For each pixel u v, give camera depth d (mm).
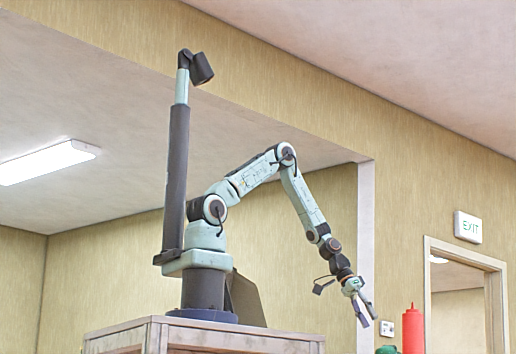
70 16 4843
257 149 6876
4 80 5837
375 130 6560
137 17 5163
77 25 4866
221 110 6153
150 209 8642
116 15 5060
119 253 8871
